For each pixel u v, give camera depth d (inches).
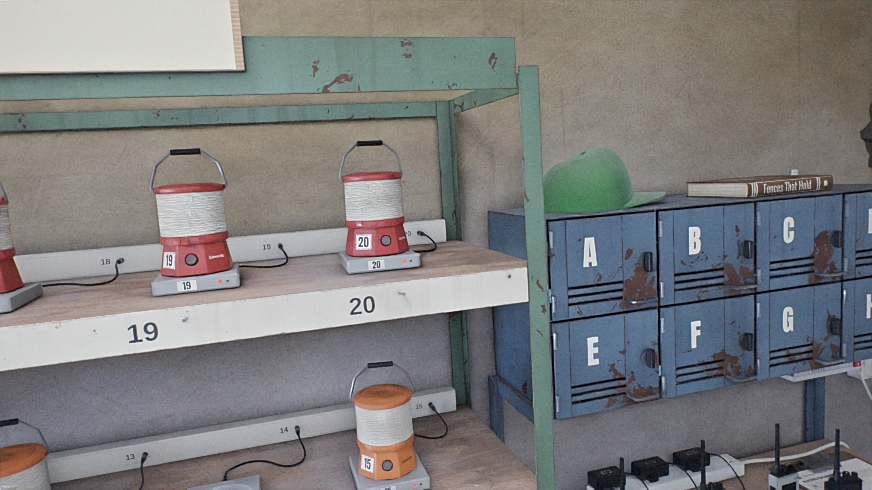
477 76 32.53
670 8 53.18
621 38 52.11
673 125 54.45
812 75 58.40
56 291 35.61
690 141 55.13
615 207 43.21
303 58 29.85
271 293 30.89
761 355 46.16
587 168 43.37
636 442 56.58
